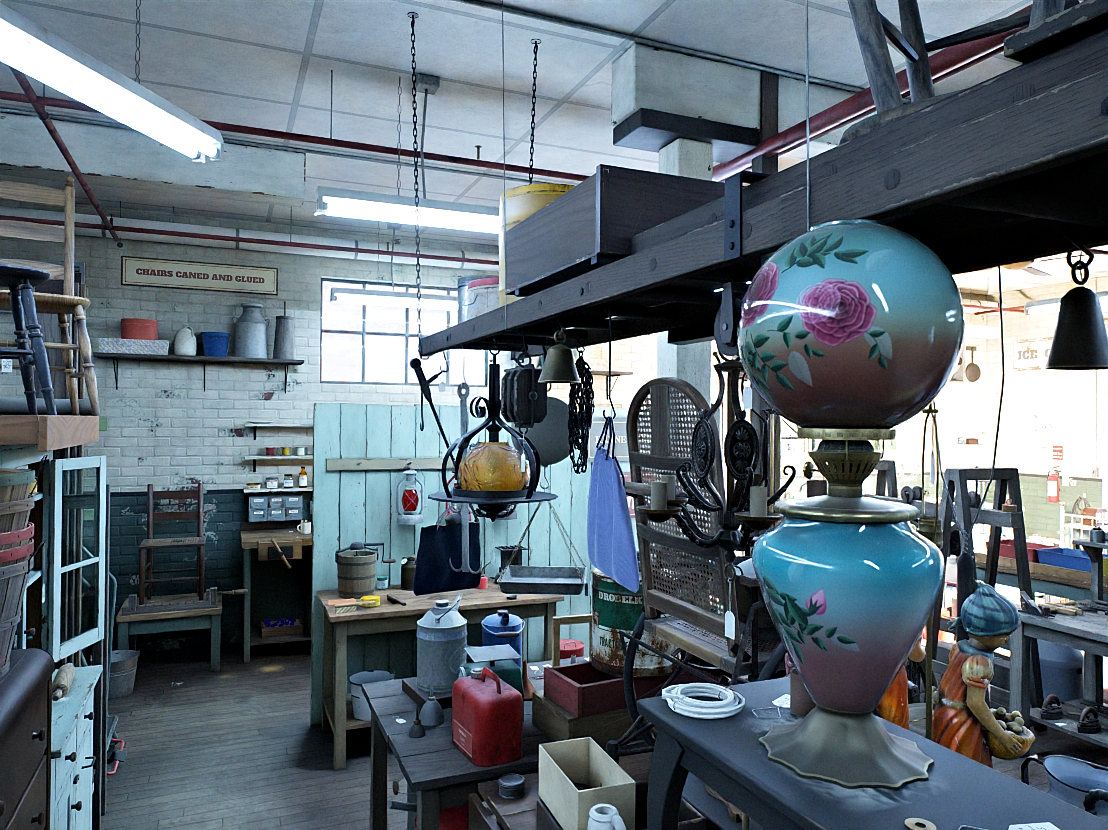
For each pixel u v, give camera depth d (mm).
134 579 6006
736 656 1862
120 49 3405
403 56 3449
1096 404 8430
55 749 2372
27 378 2650
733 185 1208
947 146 857
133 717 4719
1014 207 997
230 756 4187
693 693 1104
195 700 5011
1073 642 4008
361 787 3848
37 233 3079
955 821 764
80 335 2872
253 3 3018
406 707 2797
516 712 2365
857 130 1022
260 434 6364
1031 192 1003
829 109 3130
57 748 2380
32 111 4107
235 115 4138
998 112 801
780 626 902
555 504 5195
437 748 2451
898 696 1364
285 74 3639
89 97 2309
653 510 1408
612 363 7317
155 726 4585
